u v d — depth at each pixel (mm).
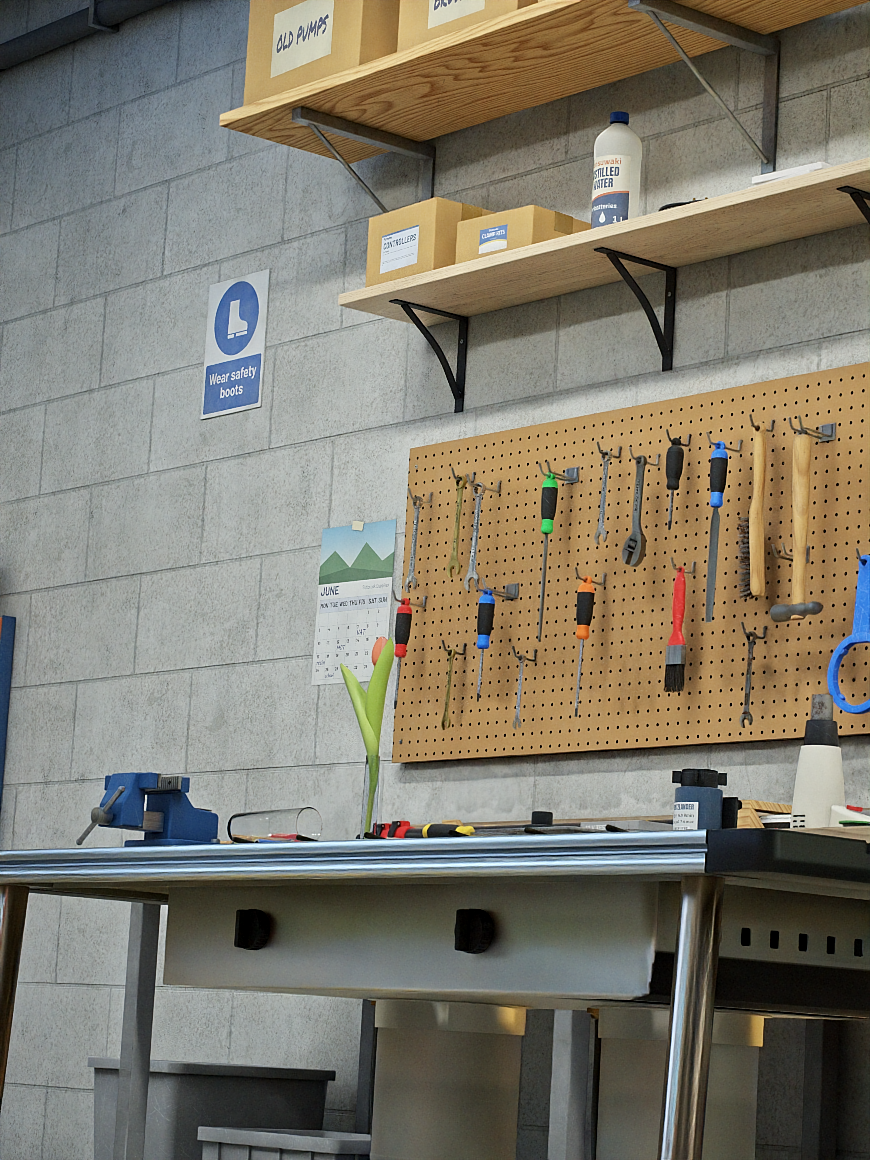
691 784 4695
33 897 6758
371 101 5738
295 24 5828
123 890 2368
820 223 5061
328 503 6109
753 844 1648
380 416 6016
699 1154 1677
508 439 5656
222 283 6518
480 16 5391
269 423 6311
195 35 6753
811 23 5219
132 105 6919
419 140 5966
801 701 4970
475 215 5688
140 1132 5304
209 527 6428
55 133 7171
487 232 5518
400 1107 2218
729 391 5210
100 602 6719
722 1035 2030
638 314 5459
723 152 5345
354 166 6208
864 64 5104
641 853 1720
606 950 1868
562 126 5704
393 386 5997
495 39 5350
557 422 5553
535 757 5503
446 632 5717
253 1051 6038
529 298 5668
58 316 7039
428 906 2006
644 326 5441
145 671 6539
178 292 6655
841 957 1940
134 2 6858
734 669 5102
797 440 4976
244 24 6604
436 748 5690
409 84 5625
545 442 5572
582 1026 4453
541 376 5646
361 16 5643
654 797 5244
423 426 5903
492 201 5836
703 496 5223
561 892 1907
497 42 5365
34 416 7058
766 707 5031
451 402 5845
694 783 4693
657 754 5254
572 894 1899
